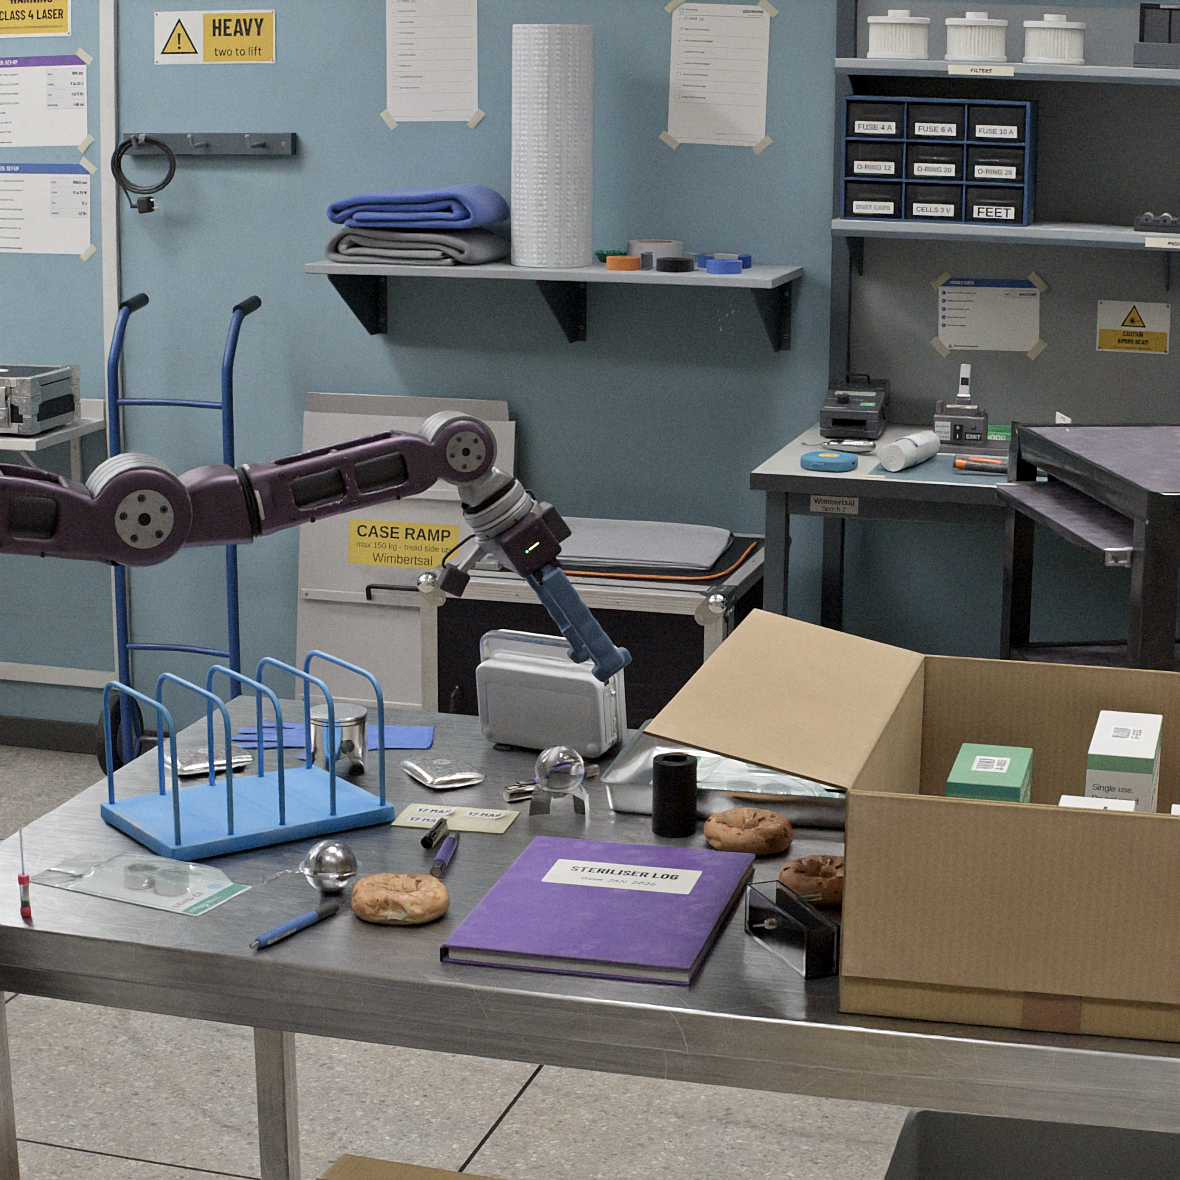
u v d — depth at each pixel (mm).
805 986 2024
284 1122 2942
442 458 2272
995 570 5123
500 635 2667
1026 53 4680
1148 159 4813
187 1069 3994
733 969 2061
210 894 2197
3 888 2219
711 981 2033
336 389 5411
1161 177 4815
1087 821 1877
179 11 5303
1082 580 5080
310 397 5387
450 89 5187
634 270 4921
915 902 1924
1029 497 3907
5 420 5268
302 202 5332
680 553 4863
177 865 2258
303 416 5446
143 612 5661
